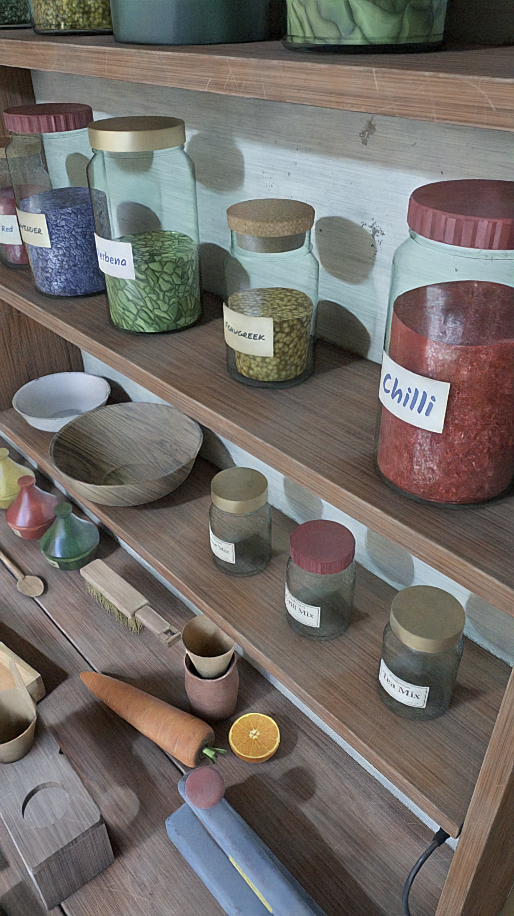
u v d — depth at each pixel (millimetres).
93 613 1174
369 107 326
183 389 577
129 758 951
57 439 850
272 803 896
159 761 947
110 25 577
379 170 531
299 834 862
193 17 450
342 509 467
